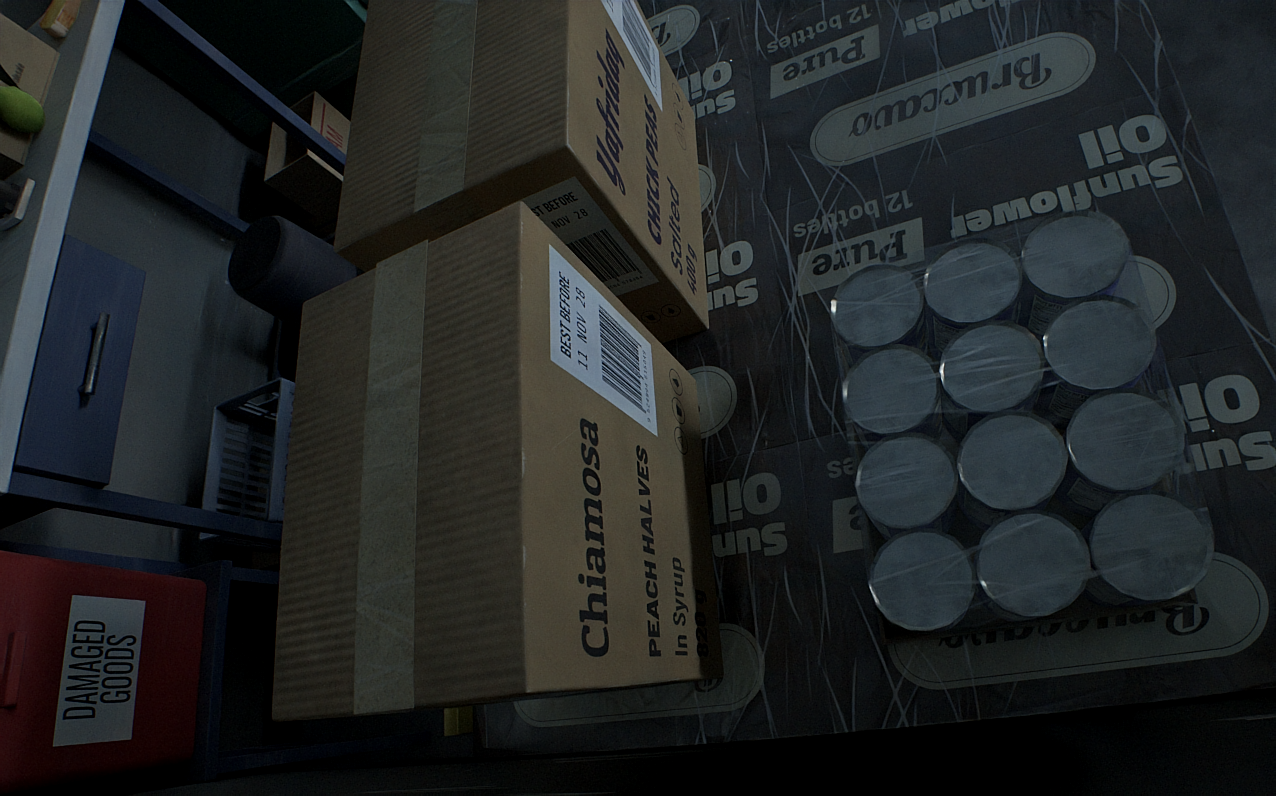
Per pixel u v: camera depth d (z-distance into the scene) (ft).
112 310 3.102
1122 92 1.584
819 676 1.575
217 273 5.265
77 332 2.940
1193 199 1.476
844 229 1.786
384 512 1.048
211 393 5.090
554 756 4.125
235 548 5.107
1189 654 1.314
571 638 1.011
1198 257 1.449
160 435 4.662
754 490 1.728
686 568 1.527
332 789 3.376
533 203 1.292
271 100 4.244
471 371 1.039
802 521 1.665
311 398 1.181
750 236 1.891
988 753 2.331
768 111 1.962
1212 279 1.430
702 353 1.868
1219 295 1.419
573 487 1.091
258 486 4.934
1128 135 1.558
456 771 3.782
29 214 2.883
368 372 1.133
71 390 2.887
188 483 4.816
